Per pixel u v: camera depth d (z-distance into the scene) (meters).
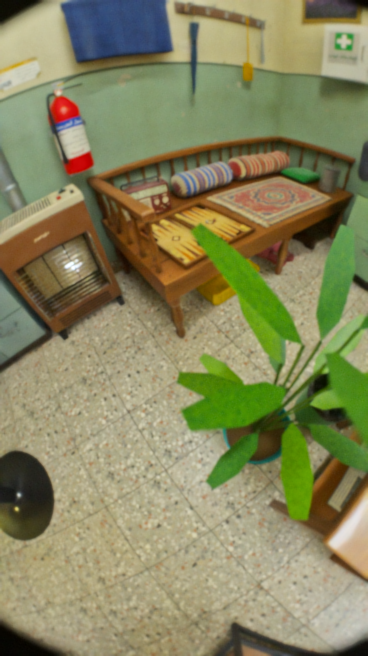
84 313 1.188
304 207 1.108
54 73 0.519
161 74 0.767
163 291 0.857
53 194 0.832
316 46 0.710
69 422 0.921
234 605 0.447
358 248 1.116
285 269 1.421
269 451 0.664
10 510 0.627
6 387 1.033
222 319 1.214
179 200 1.225
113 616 0.409
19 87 0.478
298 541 0.580
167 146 1.109
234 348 1.105
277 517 0.650
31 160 0.746
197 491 0.740
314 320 1.167
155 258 0.783
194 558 0.580
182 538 0.631
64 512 0.676
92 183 0.907
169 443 0.860
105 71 0.631
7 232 0.675
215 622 0.404
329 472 0.593
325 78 0.857
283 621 0.374
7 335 0.948
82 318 1.292
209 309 1.260
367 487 0.287
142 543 0.619
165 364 1.079
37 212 0.721
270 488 0.722
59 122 0.623
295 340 0.261
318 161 1.353
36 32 0.326
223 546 0.604
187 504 0.711
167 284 0.802
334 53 0.625
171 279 0.813
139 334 1.193
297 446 0.298
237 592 0.482
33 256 0.812
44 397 0.997
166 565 0.564
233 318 1.213
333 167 1.146
